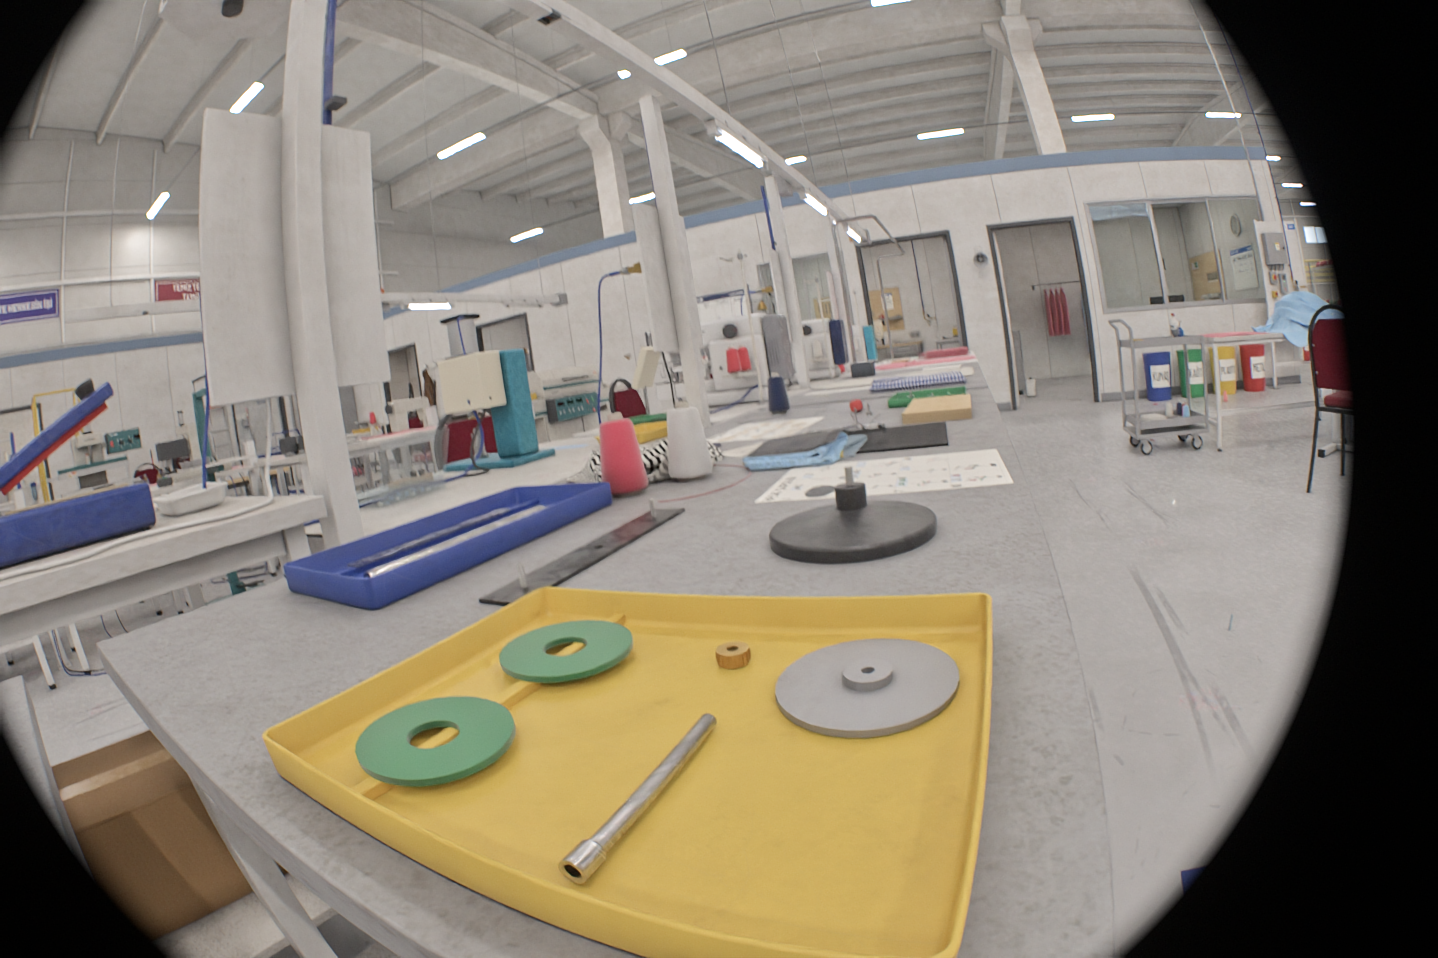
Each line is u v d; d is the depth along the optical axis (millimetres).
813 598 345
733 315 7749
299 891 704
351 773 243
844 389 2346
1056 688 225
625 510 787
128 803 560
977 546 434
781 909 146
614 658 332
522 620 418
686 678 318
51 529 527
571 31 1376
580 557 585
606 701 304
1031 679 240
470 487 1338
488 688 332
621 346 8724
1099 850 124
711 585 468
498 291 9637
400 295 4883
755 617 364
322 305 839
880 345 10626
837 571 449
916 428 1056
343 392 11643
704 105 2053
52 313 7802
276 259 813
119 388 7169
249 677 360
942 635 305
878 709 243
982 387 1690
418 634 436
